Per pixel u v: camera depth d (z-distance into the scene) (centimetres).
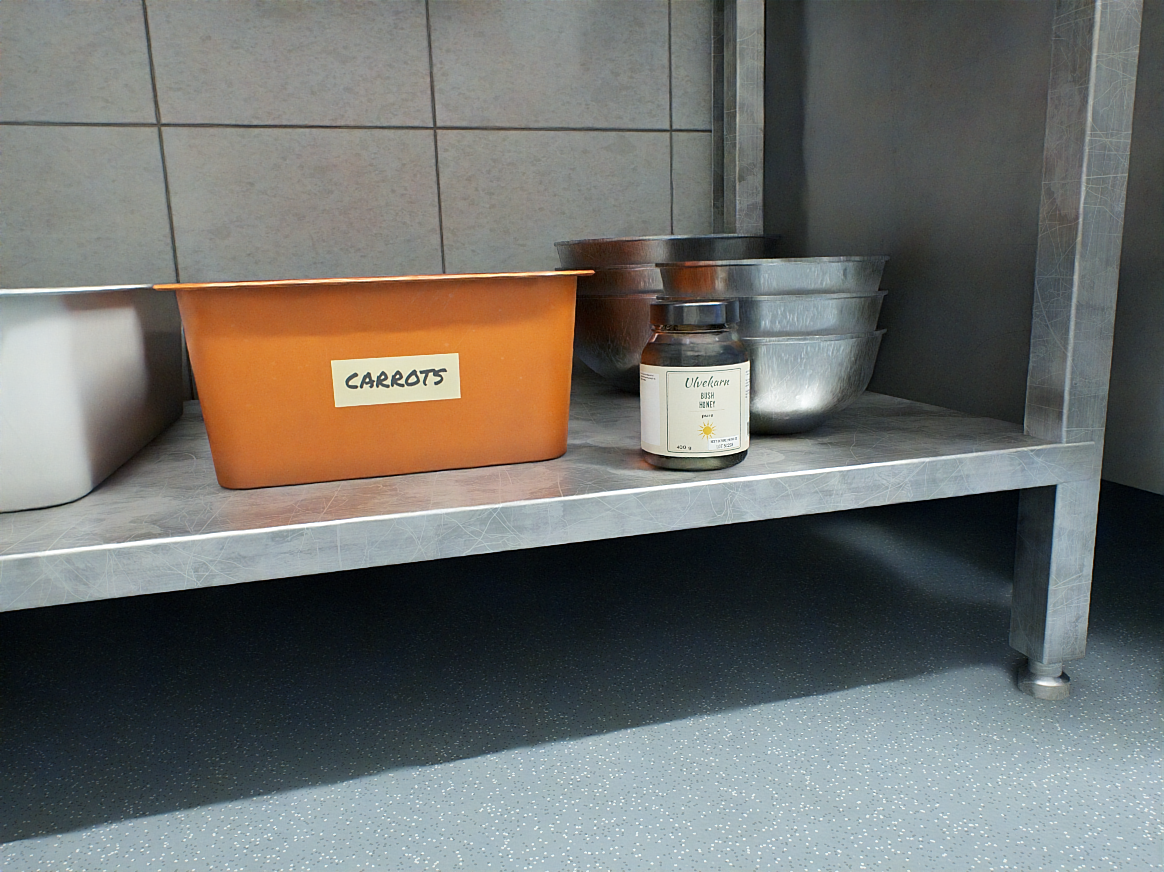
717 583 89.5
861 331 62.2
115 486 56.1
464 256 104.1
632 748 59.4
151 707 67.4
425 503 49.4
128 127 92.0
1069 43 56.2
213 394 52.1
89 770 58.9
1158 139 58.1
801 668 70.3
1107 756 56.6
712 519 52.9
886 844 48.9
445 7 98.4
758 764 57.0
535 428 58.2
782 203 107.5
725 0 103.0
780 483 53.8
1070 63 56.3
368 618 83.4
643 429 56.6
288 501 50.9
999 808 51.7
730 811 52.3
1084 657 70.5
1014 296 71.7
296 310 51.9
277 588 92.2
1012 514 109.8
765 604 83.6
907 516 110.4
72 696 69.6
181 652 77.1
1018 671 68.5
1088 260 57.3
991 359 74.9
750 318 60.1
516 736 61.4
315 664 73.9
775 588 87.6
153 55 91.3
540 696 67.1
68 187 91.4
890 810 51.8
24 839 51.8
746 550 99.4
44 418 49.8
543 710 64.9
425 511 48.0
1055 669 64.1
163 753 60.7
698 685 68.0
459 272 104.2
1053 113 57.9
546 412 58.2
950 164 77.8
